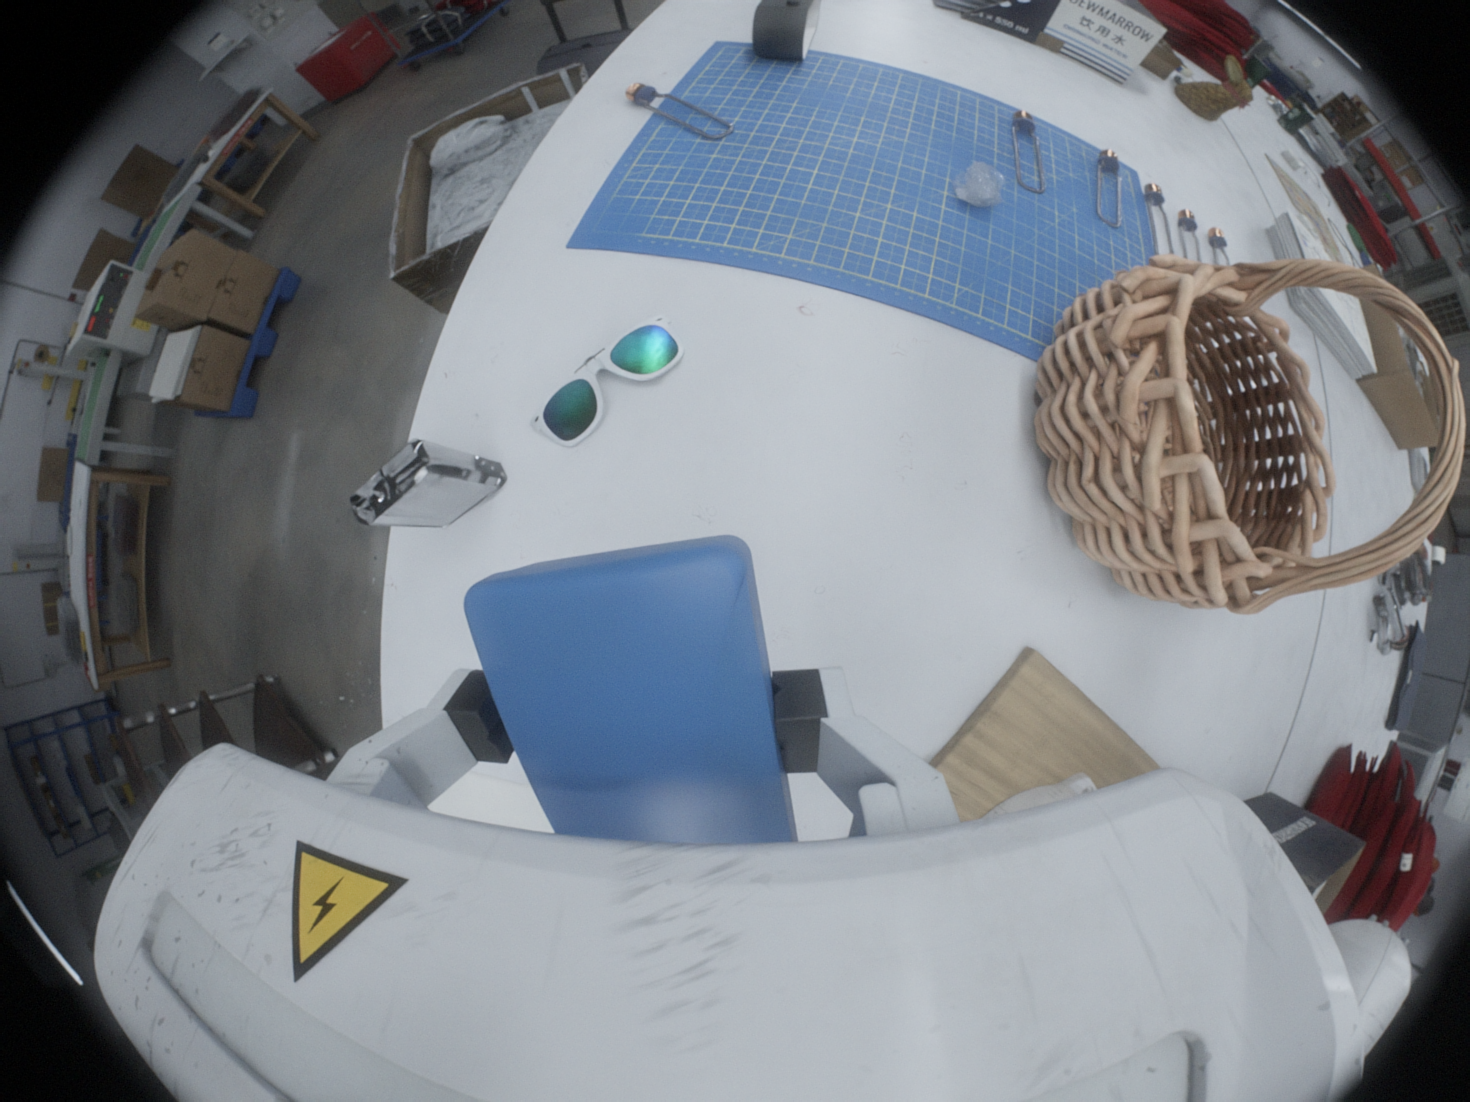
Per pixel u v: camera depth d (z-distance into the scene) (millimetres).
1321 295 230
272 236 1173
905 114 307
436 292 604
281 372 1229
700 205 322
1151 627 342
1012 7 211
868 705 351
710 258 327
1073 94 291
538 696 78
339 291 1203
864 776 70
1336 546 326
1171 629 342
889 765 66
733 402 338
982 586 343
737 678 76
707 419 339
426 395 341
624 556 76
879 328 331
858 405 336
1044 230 315
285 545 1276
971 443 336
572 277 332
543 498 345
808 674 90
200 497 1277
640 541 346
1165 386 179
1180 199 301
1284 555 165
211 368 911
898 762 66
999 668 347
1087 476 249
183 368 770
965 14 266
